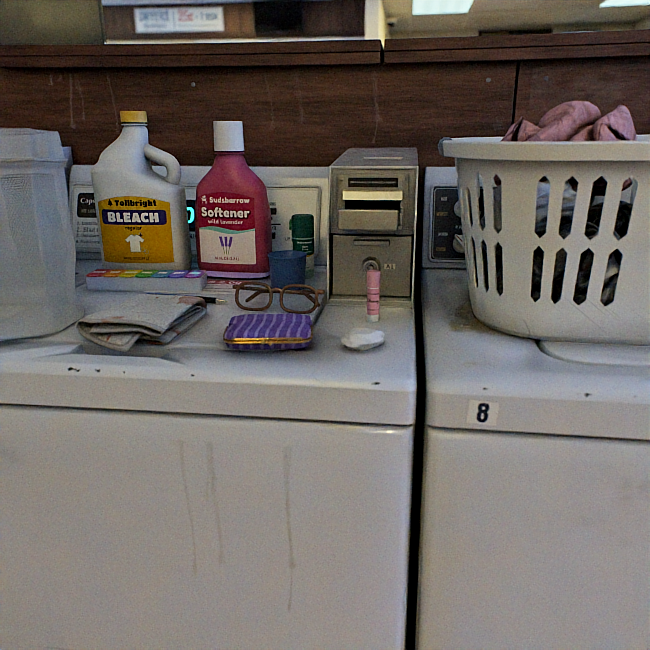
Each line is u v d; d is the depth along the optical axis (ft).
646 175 2.084
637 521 2.099
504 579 2.237
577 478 2.082
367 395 2.089
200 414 2.225
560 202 2.174
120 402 2.225
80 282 3.410
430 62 3.677
